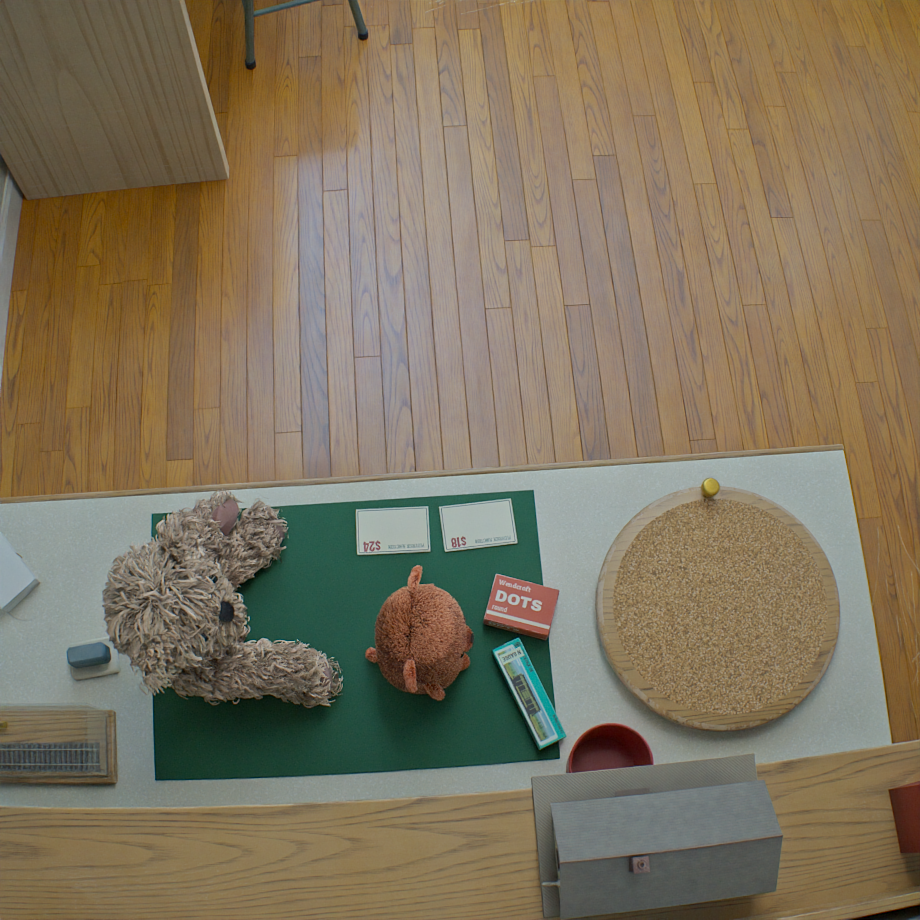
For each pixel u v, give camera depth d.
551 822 0.902
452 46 2.597
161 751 1.182
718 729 1.179
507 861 0.894
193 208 2.418
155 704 1.200
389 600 1.114
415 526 1.279
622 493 1.305
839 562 1.282
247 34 2.461
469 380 2.288
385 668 1.174
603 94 2.557
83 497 1.285
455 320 2.335
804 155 2.517
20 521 1.272
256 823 0.899
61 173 2.340
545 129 2.515
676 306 2.362
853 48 2.650
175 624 0.999
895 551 2.184
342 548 1.270
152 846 0.888
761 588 1.233
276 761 1.184
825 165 2.510
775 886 0.836
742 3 2.685
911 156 2.534
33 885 0.869
